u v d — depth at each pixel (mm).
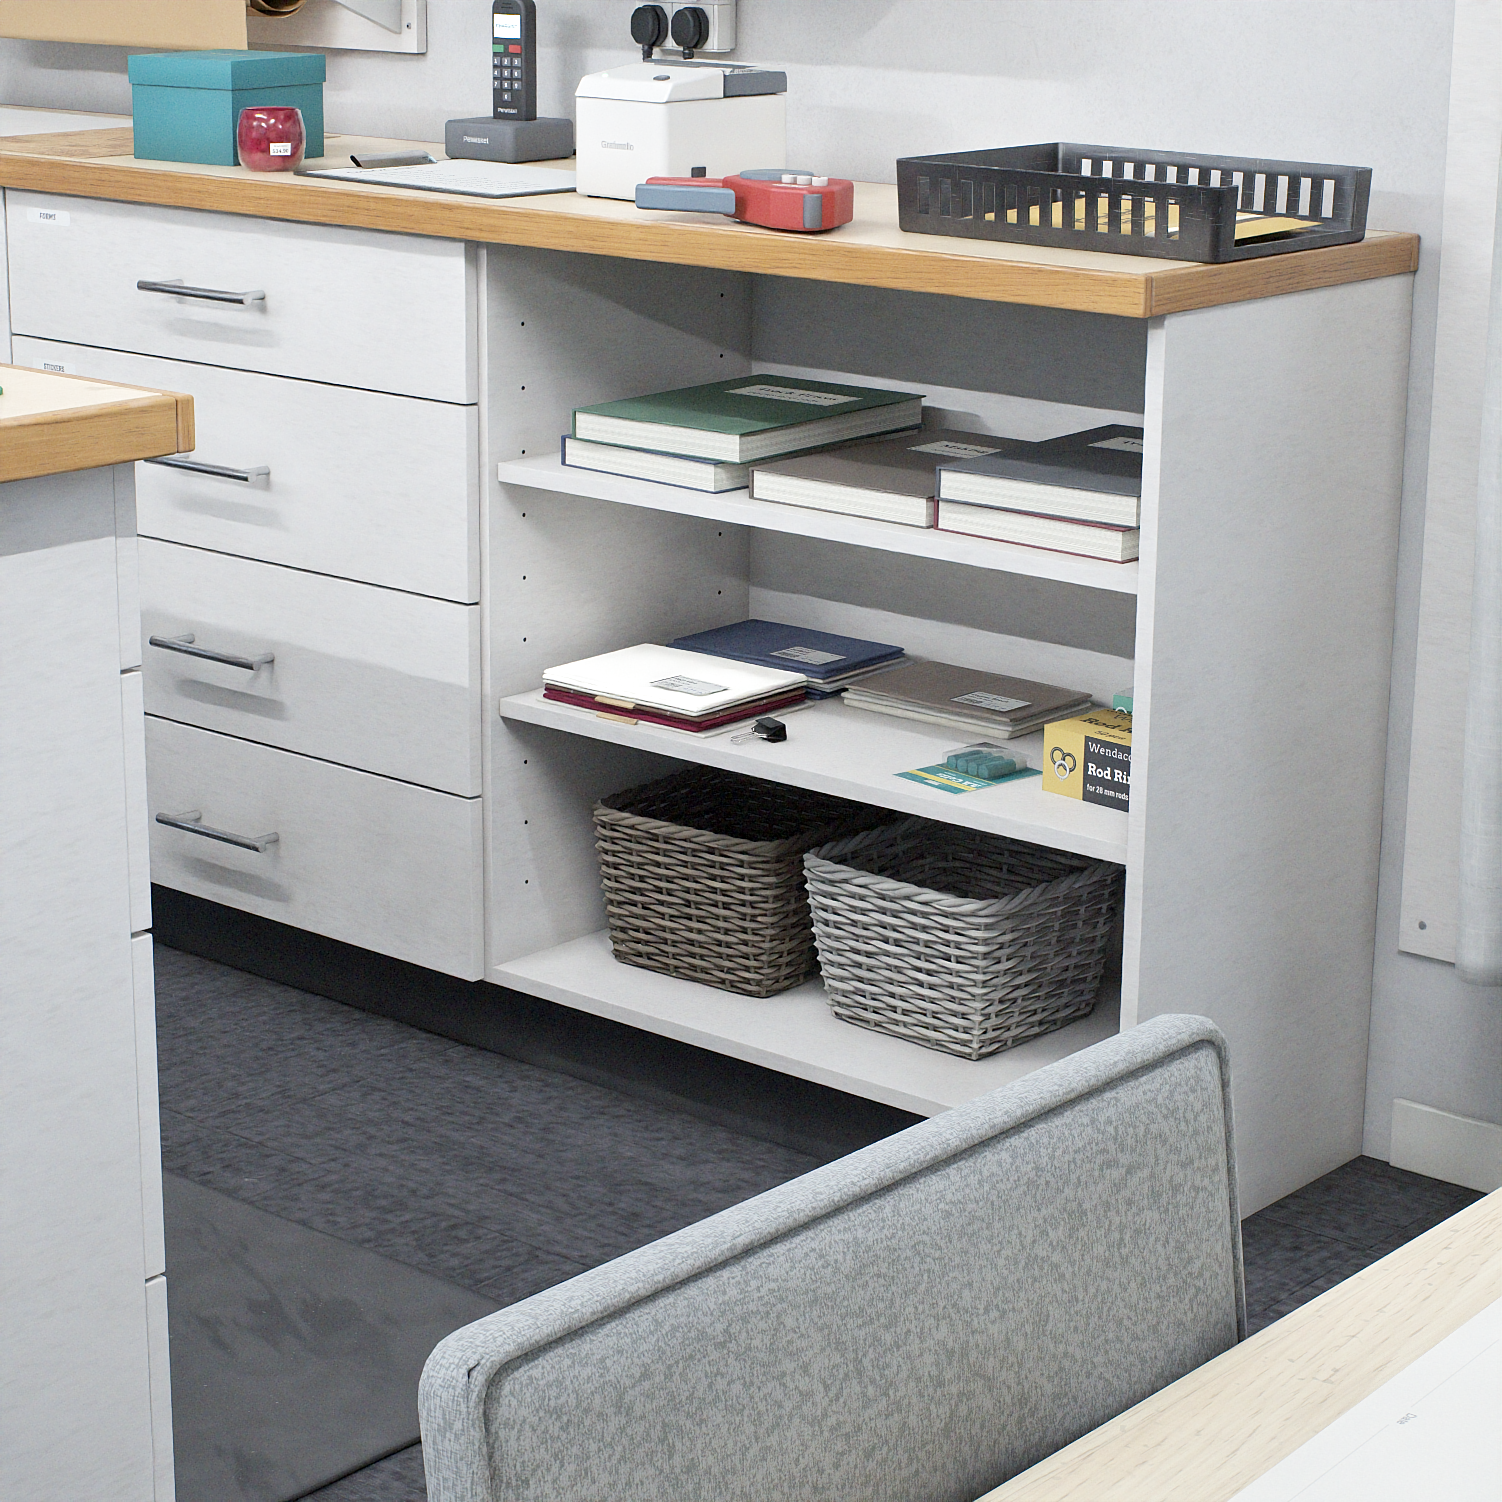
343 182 3413
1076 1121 1109
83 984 2056
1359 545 3098
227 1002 3708
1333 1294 1211
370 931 3555
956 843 3444
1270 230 2942
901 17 3413
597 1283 951
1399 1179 3251
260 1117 3378
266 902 3658
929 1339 1044
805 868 3367
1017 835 3008
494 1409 913
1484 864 2922
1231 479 2909
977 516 3011
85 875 2042
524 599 3410
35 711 1990
